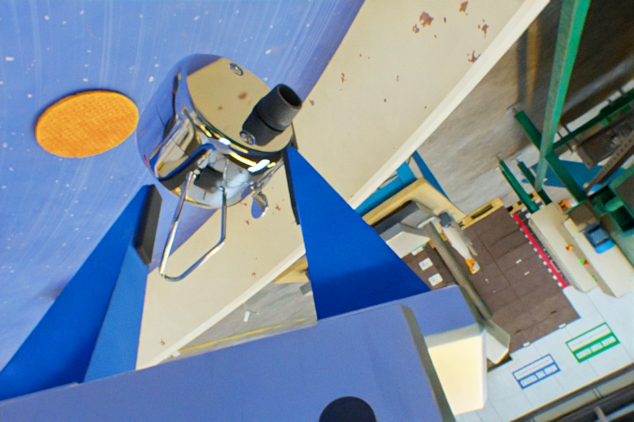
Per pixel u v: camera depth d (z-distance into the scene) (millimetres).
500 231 8128
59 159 460
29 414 64
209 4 387
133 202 151
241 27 427
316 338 63
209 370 63
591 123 3771
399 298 93
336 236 113
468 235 8308
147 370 65
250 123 155
